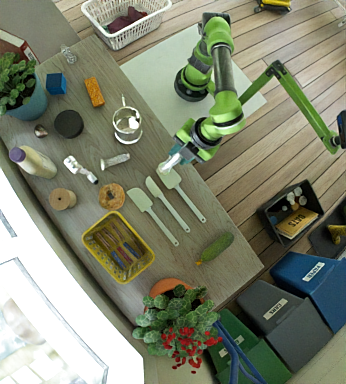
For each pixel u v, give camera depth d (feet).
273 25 6.667
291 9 6.528
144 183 2.710
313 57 6.803
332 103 6.733
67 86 2.666
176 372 2.587
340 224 6.317
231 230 2.824
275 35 6.630
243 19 6.490
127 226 2.352
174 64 3.530
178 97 3.484
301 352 3.783
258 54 6.423
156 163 2.755
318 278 4.212
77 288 2.107
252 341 3.843
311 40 6.886
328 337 3.908
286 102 6.399
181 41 3.595
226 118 1.352
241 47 6.347
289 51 6.645
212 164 5.829
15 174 2.404
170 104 3.452
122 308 2.522
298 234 5.407
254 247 5.802
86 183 2.601
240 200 5.859
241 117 1.396
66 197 2.287
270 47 6.533
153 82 3.444
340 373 3.282
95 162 2.640
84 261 2.510
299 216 5.809
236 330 4.426
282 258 5.862
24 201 2.189
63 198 2.281
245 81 3.707
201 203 2.796
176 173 2.723
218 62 1.523
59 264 2.103
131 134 2.426
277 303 4.388
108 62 2.779
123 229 2.613
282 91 6.416
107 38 5.118
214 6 6.374
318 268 4.477
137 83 3.402
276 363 3.681
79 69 2.710
